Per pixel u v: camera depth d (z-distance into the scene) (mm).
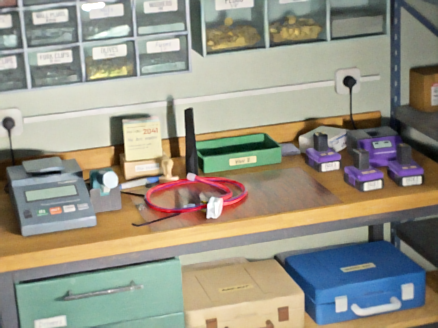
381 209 2909
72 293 2751
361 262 3211
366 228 3631
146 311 2823
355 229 3620
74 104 3233
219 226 2790
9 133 3161
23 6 2946
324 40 3254
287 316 3023
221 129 3386
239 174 3156
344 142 3334
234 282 3122
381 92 3503
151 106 3283
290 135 3430
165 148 3326
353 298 3083
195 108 3342
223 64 3327
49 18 2970
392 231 3610
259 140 3367
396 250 3283
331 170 3138
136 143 3163
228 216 2828
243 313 2997
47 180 2905
